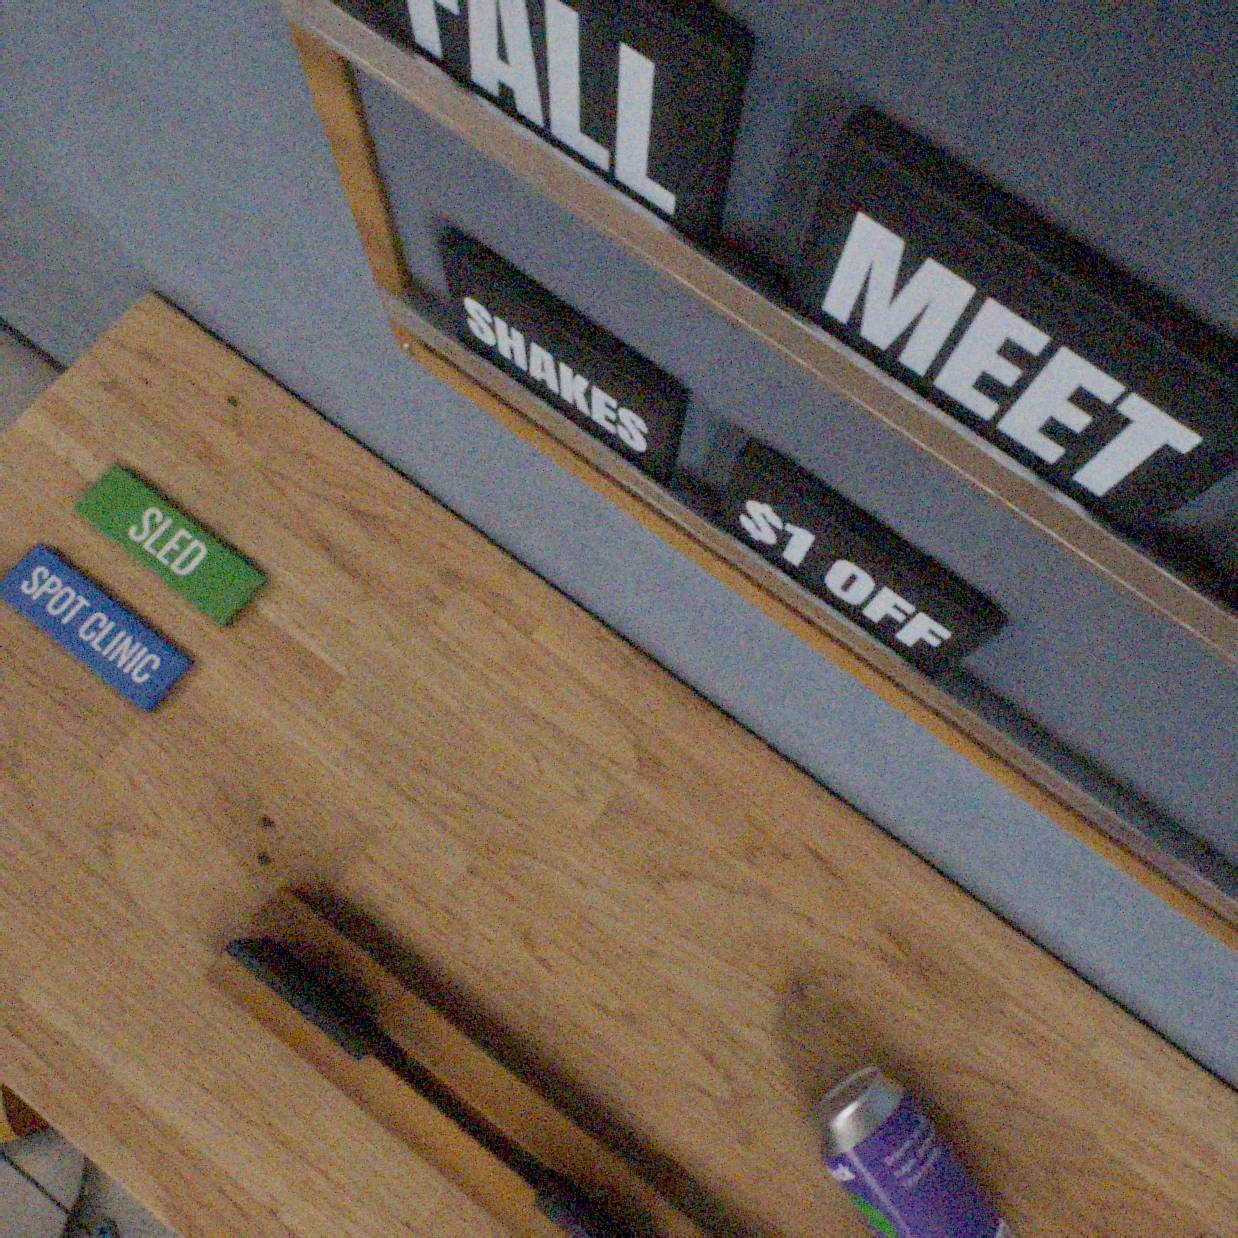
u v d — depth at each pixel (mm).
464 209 359
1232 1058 661
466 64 269
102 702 739
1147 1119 702
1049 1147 695
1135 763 377
